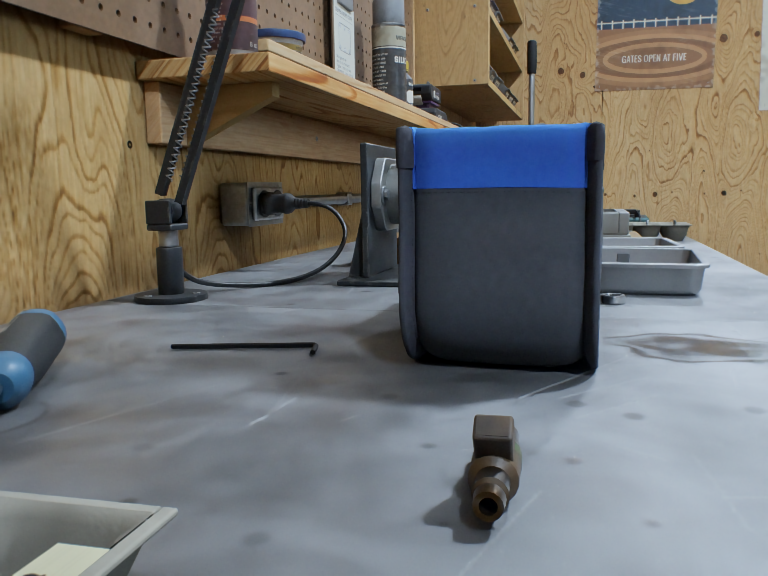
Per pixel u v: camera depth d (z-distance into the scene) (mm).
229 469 259
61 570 133
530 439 285
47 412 331
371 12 1428
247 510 225
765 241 2722
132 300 675
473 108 2350
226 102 770
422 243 383
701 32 2686
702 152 2740
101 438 294
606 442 280
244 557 196
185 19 773
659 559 192
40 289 609
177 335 505
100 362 428
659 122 2768
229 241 930
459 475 250
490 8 1934
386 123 1253
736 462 257
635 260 806
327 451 275
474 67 1793
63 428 308
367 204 758
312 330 515
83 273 660
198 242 855
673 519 214
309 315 577
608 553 195
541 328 369
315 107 995
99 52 676
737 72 2672
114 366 417
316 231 1229
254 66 693
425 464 261
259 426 306
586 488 237
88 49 661
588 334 364
